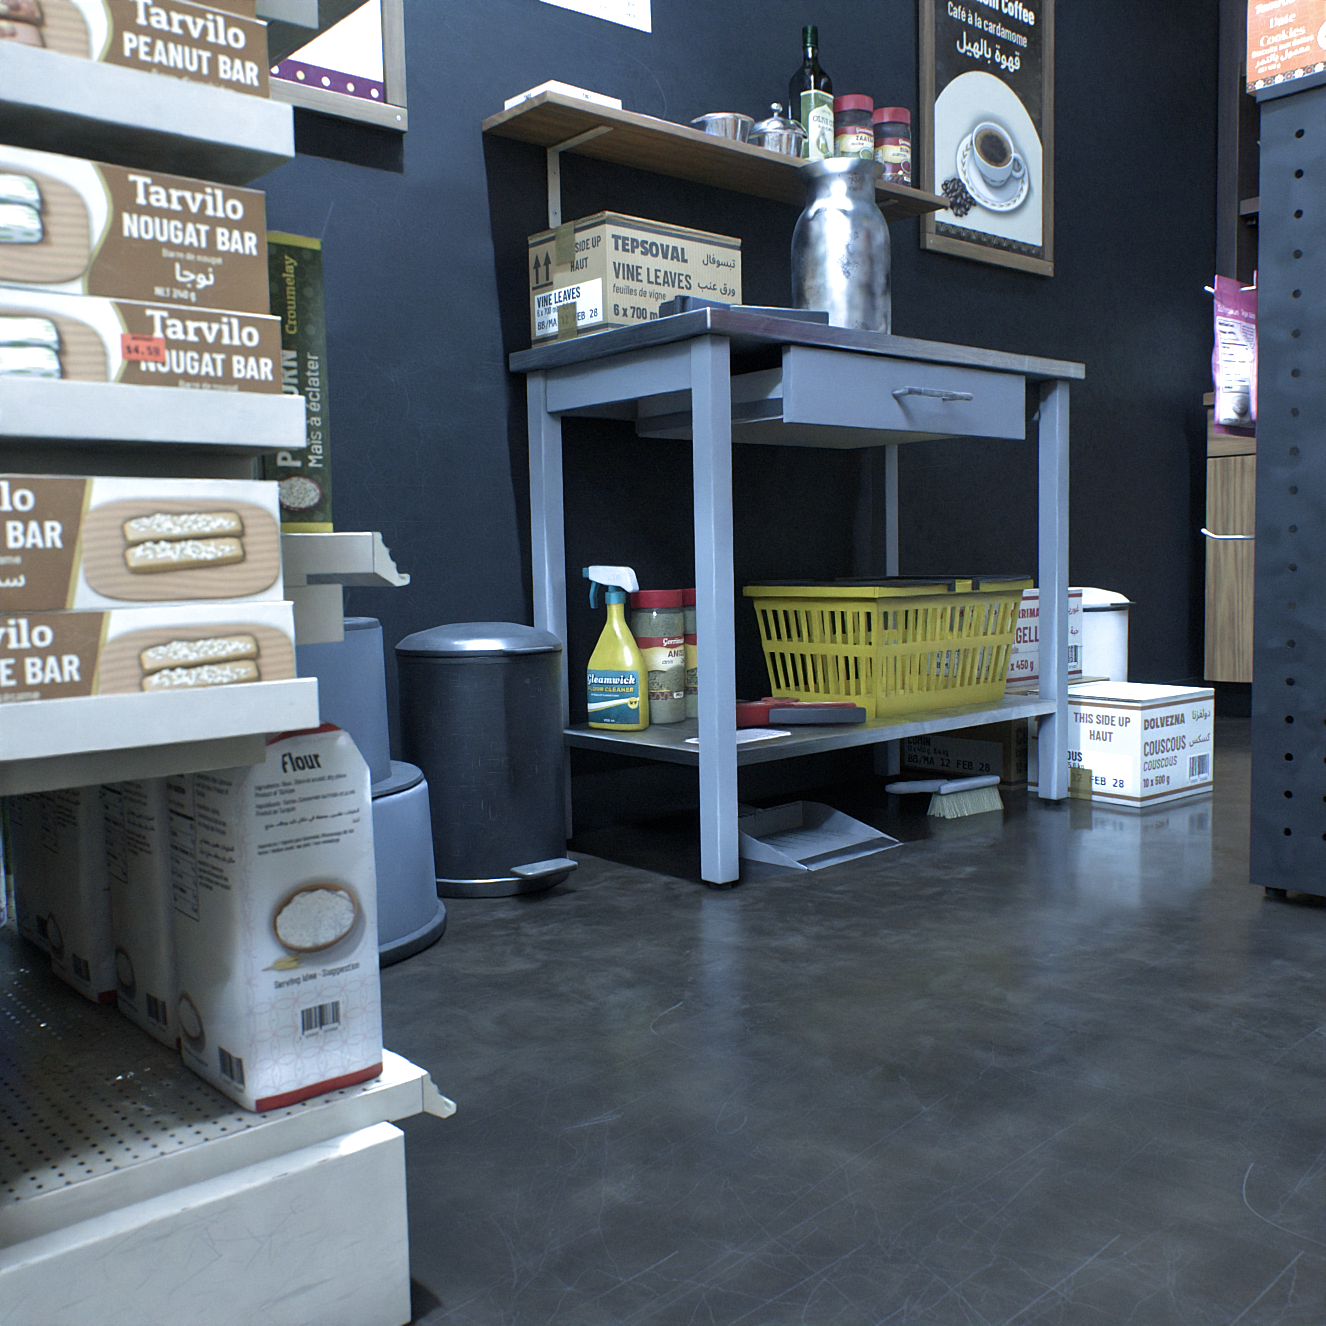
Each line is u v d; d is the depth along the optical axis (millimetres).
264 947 781
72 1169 718
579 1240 917
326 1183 772
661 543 2387
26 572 588
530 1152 1056
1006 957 1534
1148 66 3426
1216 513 3590
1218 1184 978
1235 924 1647
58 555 597
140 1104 803
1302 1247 888
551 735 1905
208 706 638
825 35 2610
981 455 3022
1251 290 1855
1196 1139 1053
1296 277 1661
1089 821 2288
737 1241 911
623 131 2104
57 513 596
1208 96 3643
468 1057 1261
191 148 636
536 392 2106
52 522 594
